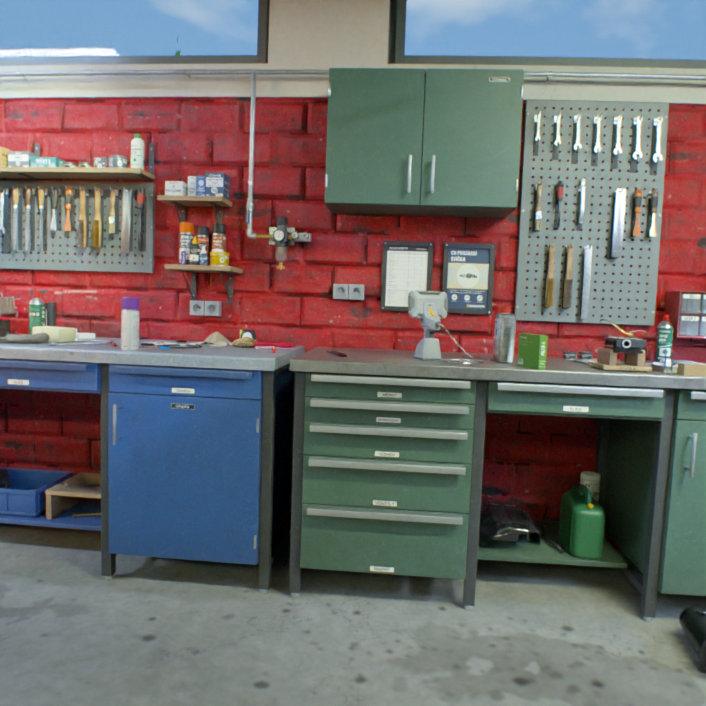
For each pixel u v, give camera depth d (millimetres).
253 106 2632
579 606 2172
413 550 2097
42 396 2895
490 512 2447
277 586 2251
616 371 2037
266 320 2774
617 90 2559
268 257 2747
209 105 2717
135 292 2823
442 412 2017
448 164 2390
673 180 2577
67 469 2917
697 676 1751
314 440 2096
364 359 2144
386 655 1824
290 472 2746
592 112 2554
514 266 2662
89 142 2784
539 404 2021
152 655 1773
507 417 2715
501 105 2355
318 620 2016
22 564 2336
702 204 2579
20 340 2272
